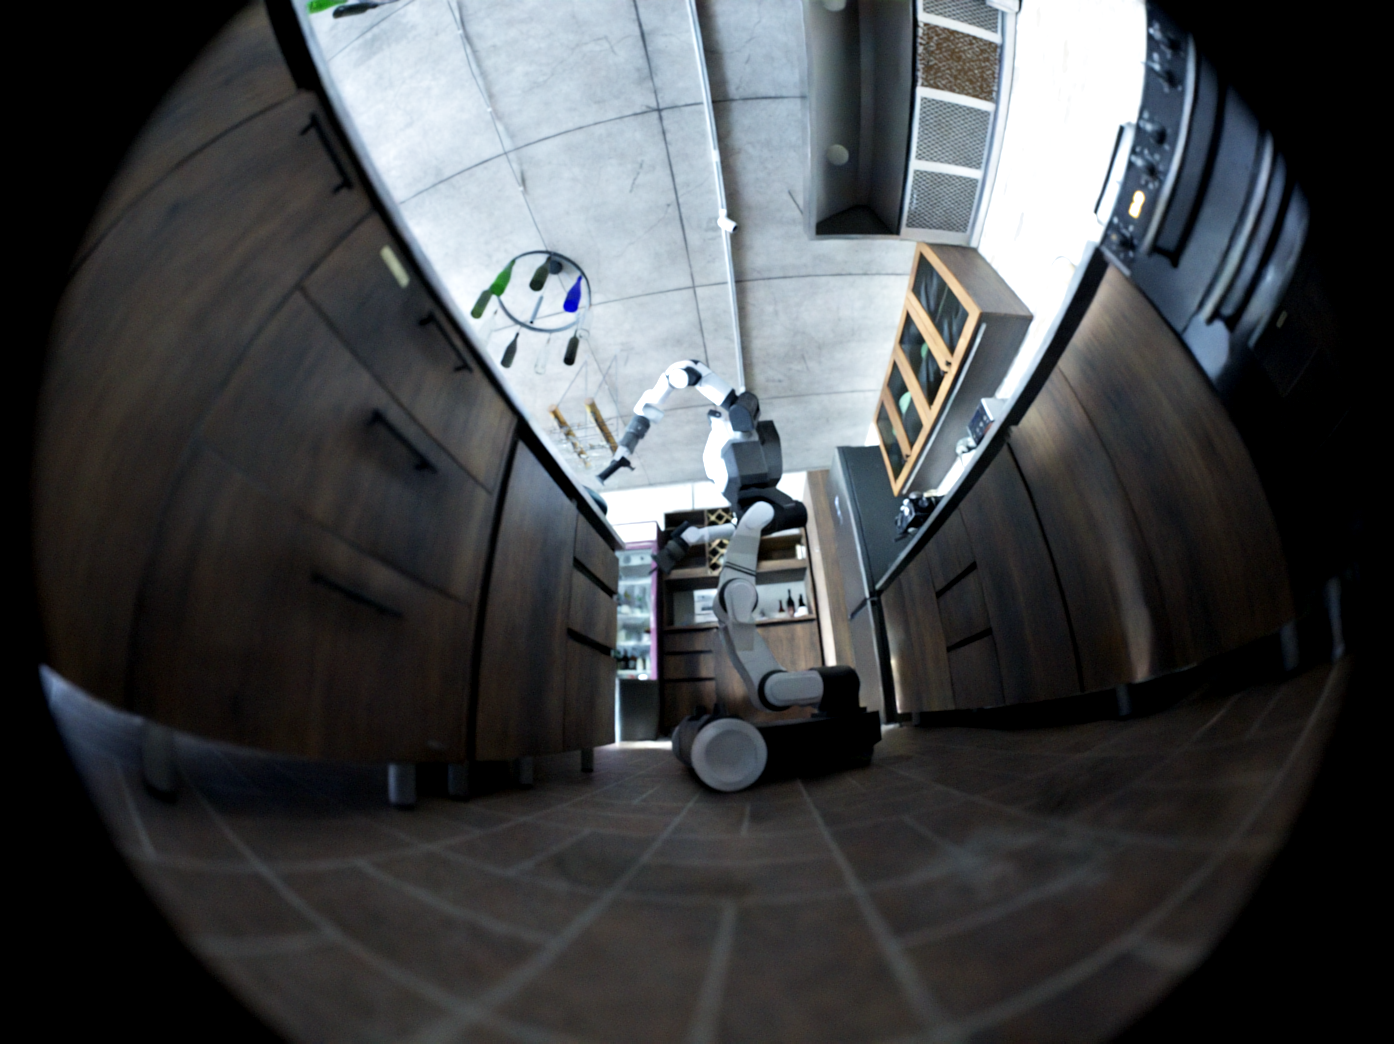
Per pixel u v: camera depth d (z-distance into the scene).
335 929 0.105
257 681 0.252
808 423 3.977
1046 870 0.189
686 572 3.950
